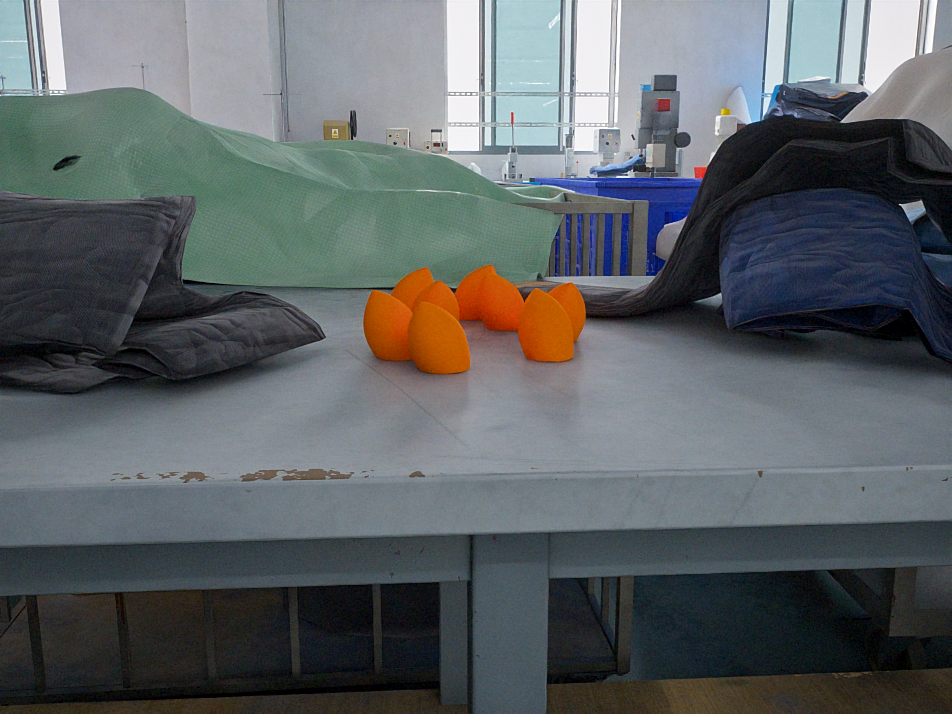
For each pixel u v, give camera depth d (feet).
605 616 5.083
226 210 3.781
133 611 5.238
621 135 27.414
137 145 3.872
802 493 1.396
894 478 1.401
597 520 1.381
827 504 1.402
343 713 3.855
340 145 5.586
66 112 4.043
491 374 2.008
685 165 27.738
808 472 1.389
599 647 4.844
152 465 1.398
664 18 26.784
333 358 2.175
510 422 1.632
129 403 1.764
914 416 1.670
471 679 1.541
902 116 5.312
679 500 1.384
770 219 2.388
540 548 1.491
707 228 2.638
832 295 2.032
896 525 1.545
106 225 1.893
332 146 5.585
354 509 1.350
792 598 6.273
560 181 8.537
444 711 3.868
